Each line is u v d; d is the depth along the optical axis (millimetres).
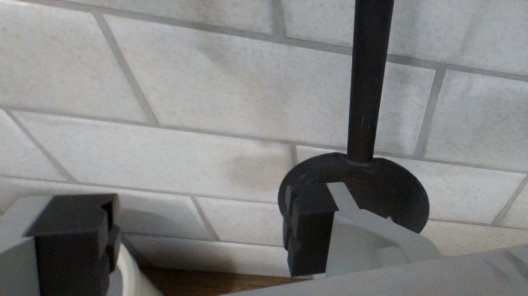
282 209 160
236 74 186
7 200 277
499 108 202
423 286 58
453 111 204
